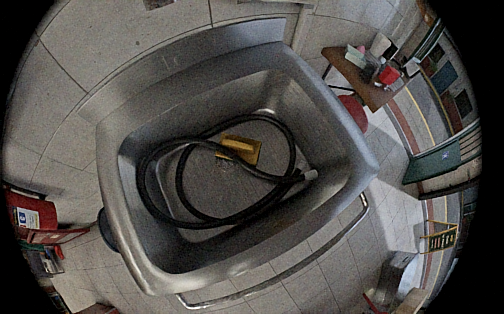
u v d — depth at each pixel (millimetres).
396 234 858
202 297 785
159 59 229
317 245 917
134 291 730
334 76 692
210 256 214
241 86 301
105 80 194
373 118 1255
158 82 278
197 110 300
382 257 802
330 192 230
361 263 821
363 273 780
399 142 1176
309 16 267
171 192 340
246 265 181
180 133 332
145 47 196
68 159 251
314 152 322
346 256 865
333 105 261
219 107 325
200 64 290
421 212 877
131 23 135
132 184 244
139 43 181
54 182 239
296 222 202
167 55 232
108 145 235
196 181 349
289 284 824
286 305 753
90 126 249
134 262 172
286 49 310
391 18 239
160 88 272
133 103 263
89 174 381
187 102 268
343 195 210
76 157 276
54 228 196
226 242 252
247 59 294
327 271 838
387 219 927
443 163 433
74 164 286
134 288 744
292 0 133
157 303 718
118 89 225
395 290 387
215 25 229
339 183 236
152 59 220
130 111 257
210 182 349
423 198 848
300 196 305
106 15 87
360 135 242
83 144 269
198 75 280
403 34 366
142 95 269
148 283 161
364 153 231
